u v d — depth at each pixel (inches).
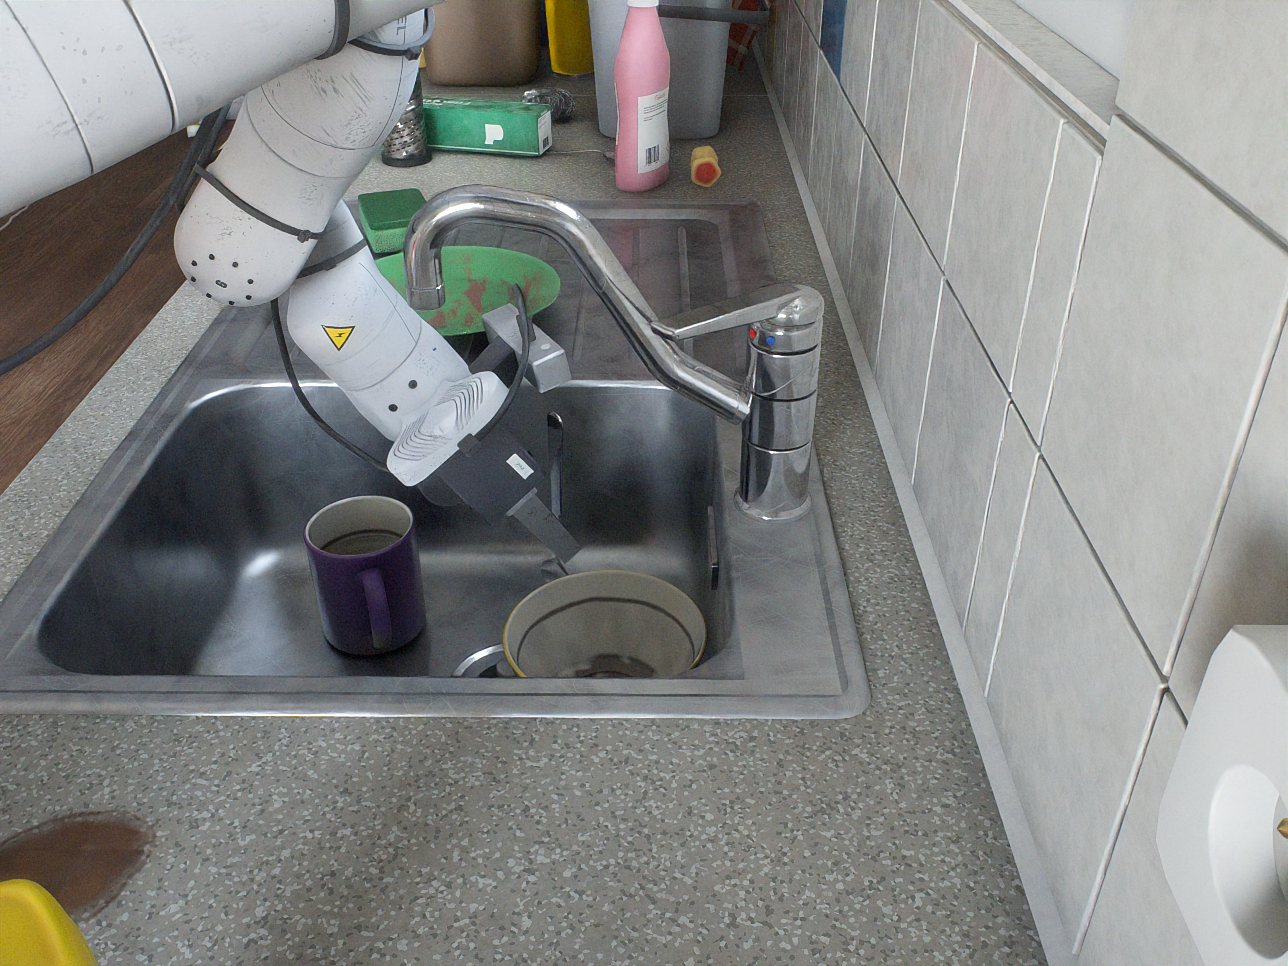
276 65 15.84
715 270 44.18
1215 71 13.86
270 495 37.91
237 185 24.14
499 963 18.95
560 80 68.05
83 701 23.91
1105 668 17.16
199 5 14.30
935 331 27.70
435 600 36.99
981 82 23.77
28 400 109.04
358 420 36.65
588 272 26.48
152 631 31.86
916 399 29.49
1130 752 16.25
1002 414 22.28
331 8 15.65
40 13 13.27
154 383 36.06
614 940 19.32
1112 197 16.97
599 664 33.59
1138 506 16.03
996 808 21.69
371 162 54.89
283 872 20.48
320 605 34.32
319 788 22.12
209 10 14.41
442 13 64.28
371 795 21.98
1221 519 13.70
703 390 28.01
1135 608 16.11
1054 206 19.40
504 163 54.72
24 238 144.59
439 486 31.92
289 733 23.35
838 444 32.89
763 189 51.52
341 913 19.76
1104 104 19.00
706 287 42.81
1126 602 16.42
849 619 26.15
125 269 18.35
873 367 35.11
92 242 143.38
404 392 29.41
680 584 37.34
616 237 47.11
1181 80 14.75
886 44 33.38
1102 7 20.85
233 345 38.14
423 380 29.53
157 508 32.36
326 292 28.06
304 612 36.47
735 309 25.56
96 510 29.98
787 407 27.75
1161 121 15.33
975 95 24.20
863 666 24.90
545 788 22.12
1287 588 12.26
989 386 23.14
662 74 49.36
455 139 55.81
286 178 23.77
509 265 42.89
